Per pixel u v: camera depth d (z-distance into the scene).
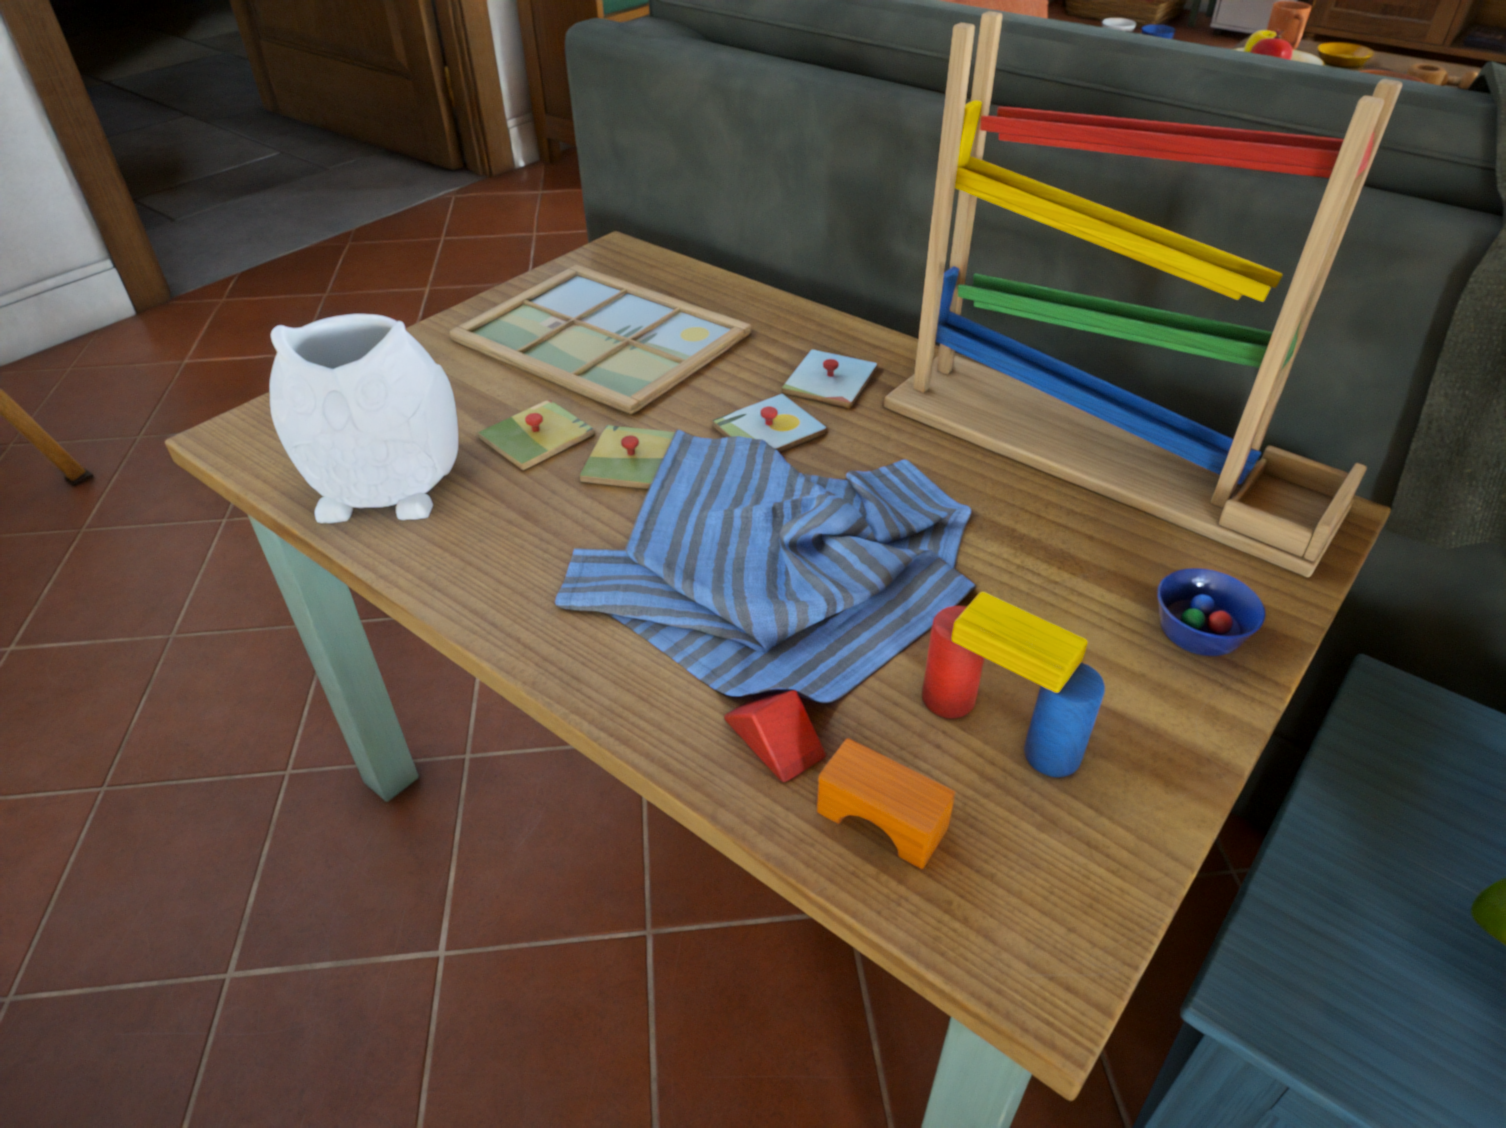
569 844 1.339
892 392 1.057
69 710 1.519
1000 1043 0.587
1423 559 1.018
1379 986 0.717
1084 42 1.069
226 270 2.633
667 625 0.821
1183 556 0.881
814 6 1.230
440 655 1.598
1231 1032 0.693
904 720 0.746
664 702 0.761
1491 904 0.692
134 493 1.920
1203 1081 0.772
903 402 1.043
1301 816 0.823
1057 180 1.052
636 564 0.876
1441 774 0.853
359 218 2.877
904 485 0.958
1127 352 1.103
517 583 0.861
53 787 1.414
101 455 2.015
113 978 1.207
